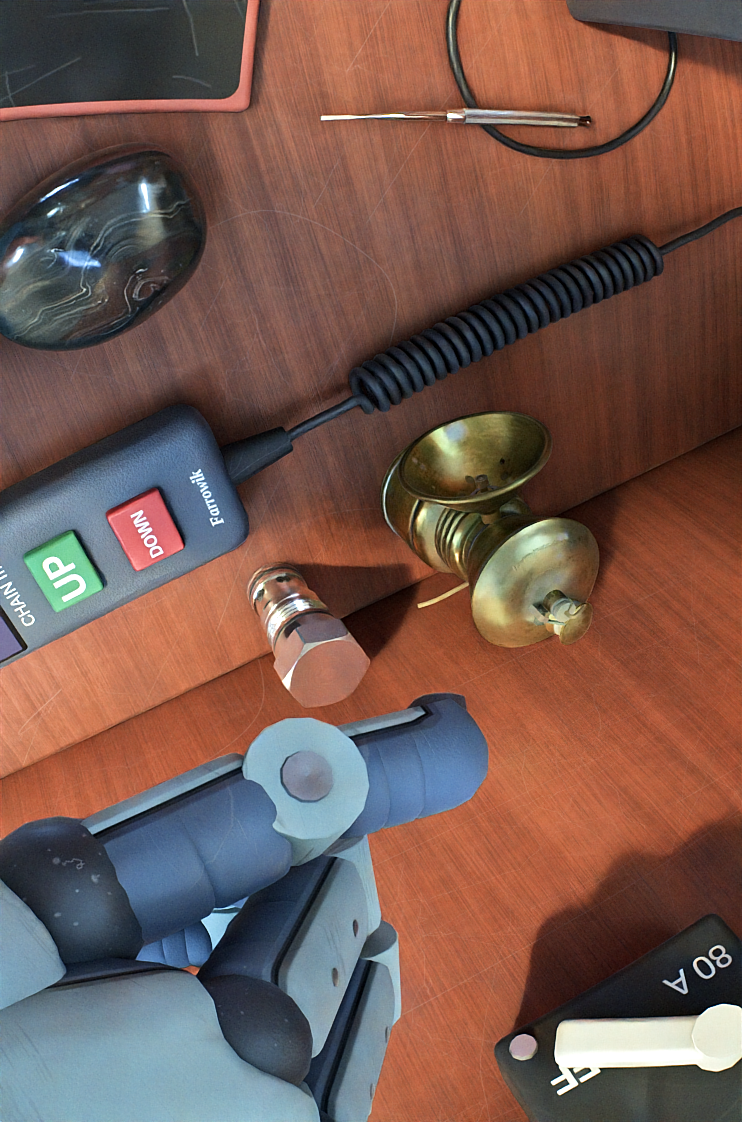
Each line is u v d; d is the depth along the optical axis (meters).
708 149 0.356
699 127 0.349
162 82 0.252
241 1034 0.076
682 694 0.335
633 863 0.286
